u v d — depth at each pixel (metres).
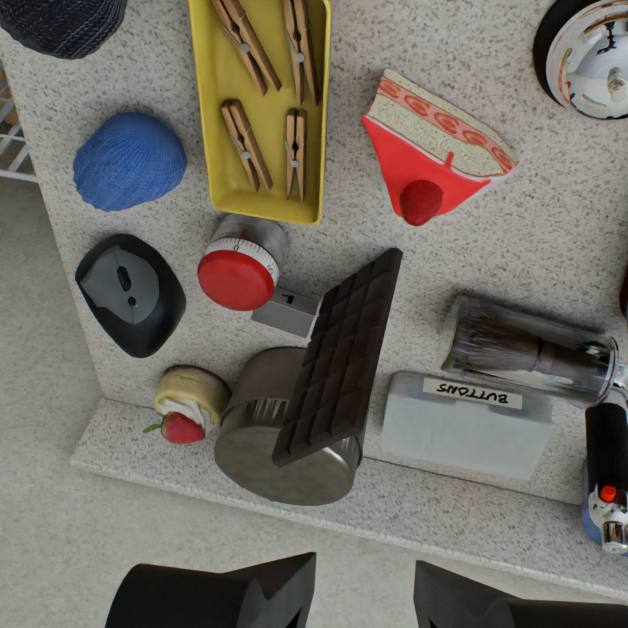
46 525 0.736
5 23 0.405
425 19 0.403
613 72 0.357
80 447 0.765
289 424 0.494
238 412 0.624
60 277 0.983
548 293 0.538
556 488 0.740
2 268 0.988
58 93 0.501
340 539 0.745
